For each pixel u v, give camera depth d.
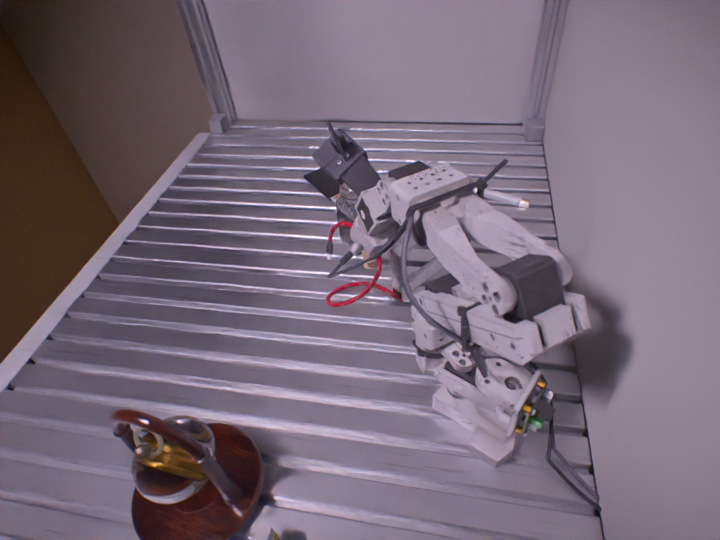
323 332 0.527
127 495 0.414
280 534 0.382
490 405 0.392
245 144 0.846
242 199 0.724
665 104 0.313
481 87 0.790
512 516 0.379
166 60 1.384
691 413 0.251
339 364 0.495
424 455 0.420
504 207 0.661
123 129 1.596
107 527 0.396
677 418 0.265
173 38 1.332
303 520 0.389
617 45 0.423
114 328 0.555
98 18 1.330
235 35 0.802
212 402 0.474
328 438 0.438
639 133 0.355
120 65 1.424
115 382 0.501
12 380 0.513
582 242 0.489
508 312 0.278
